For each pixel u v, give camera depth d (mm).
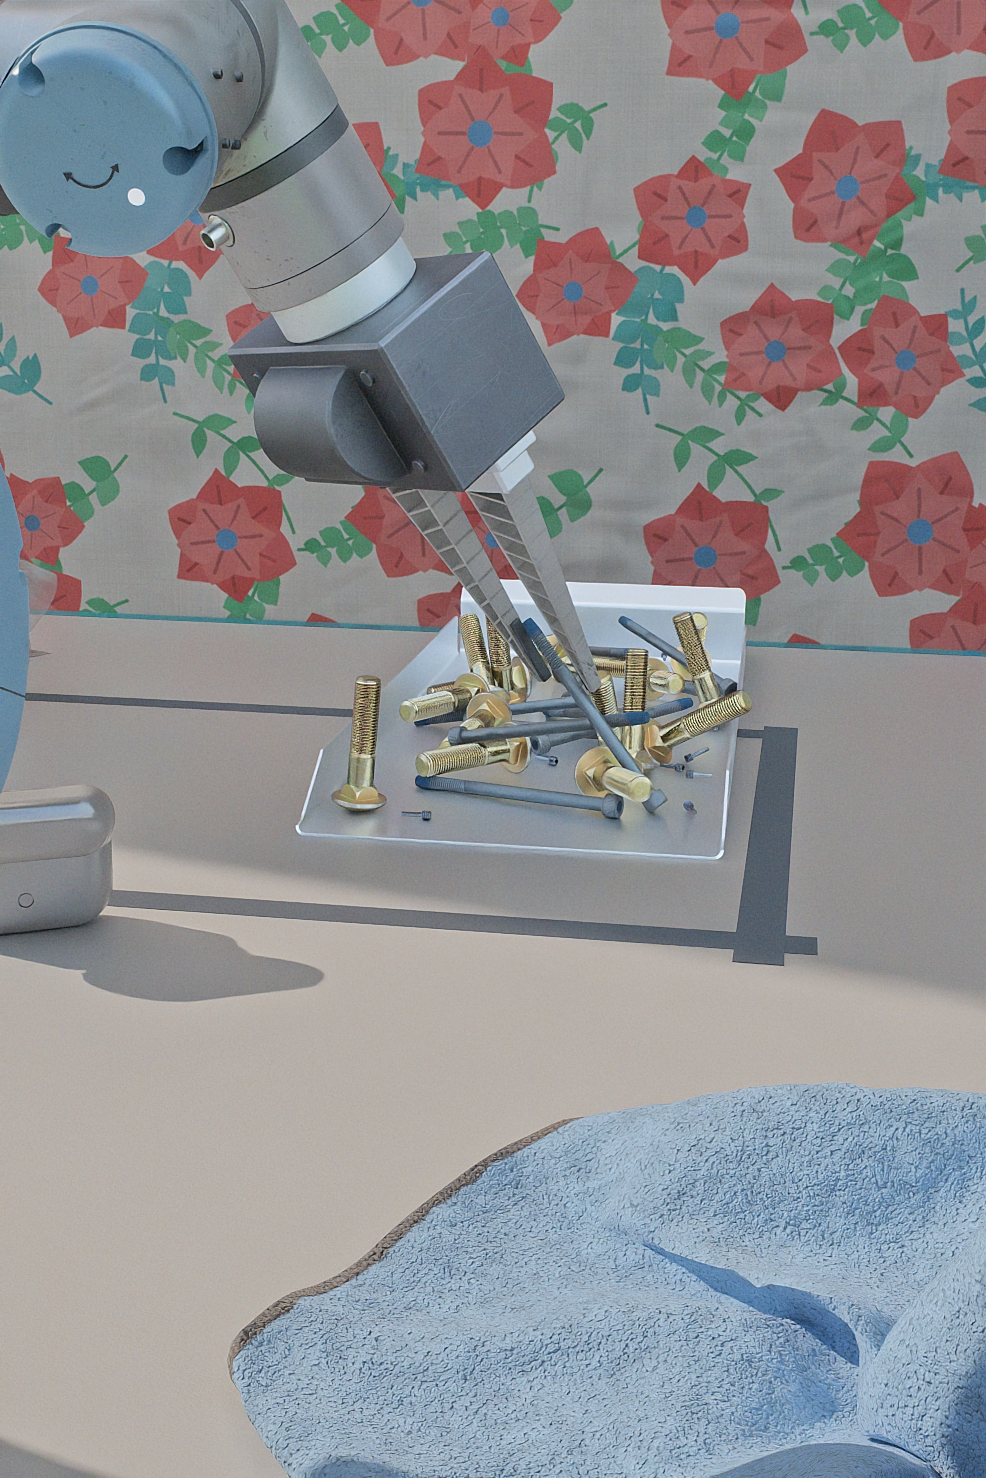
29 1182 442
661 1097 492
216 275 1107
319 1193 438
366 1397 349
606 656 976
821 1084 420
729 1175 407
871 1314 354
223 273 1106
